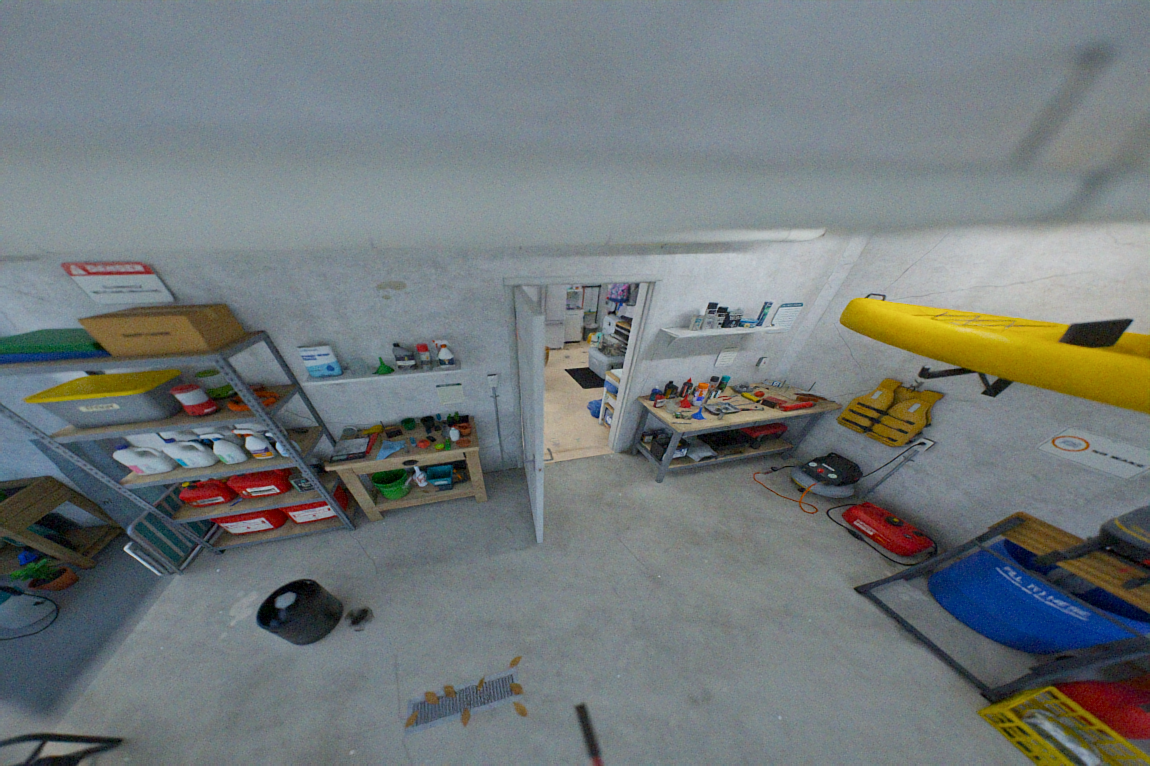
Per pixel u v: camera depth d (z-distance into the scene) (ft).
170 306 4.700
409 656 5.229
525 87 1.015
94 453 5.975
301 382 6.285
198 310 4.416
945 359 5.029
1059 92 1.051
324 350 5.663
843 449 8.658
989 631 5.383
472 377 7.164
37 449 5.907
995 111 1.202
